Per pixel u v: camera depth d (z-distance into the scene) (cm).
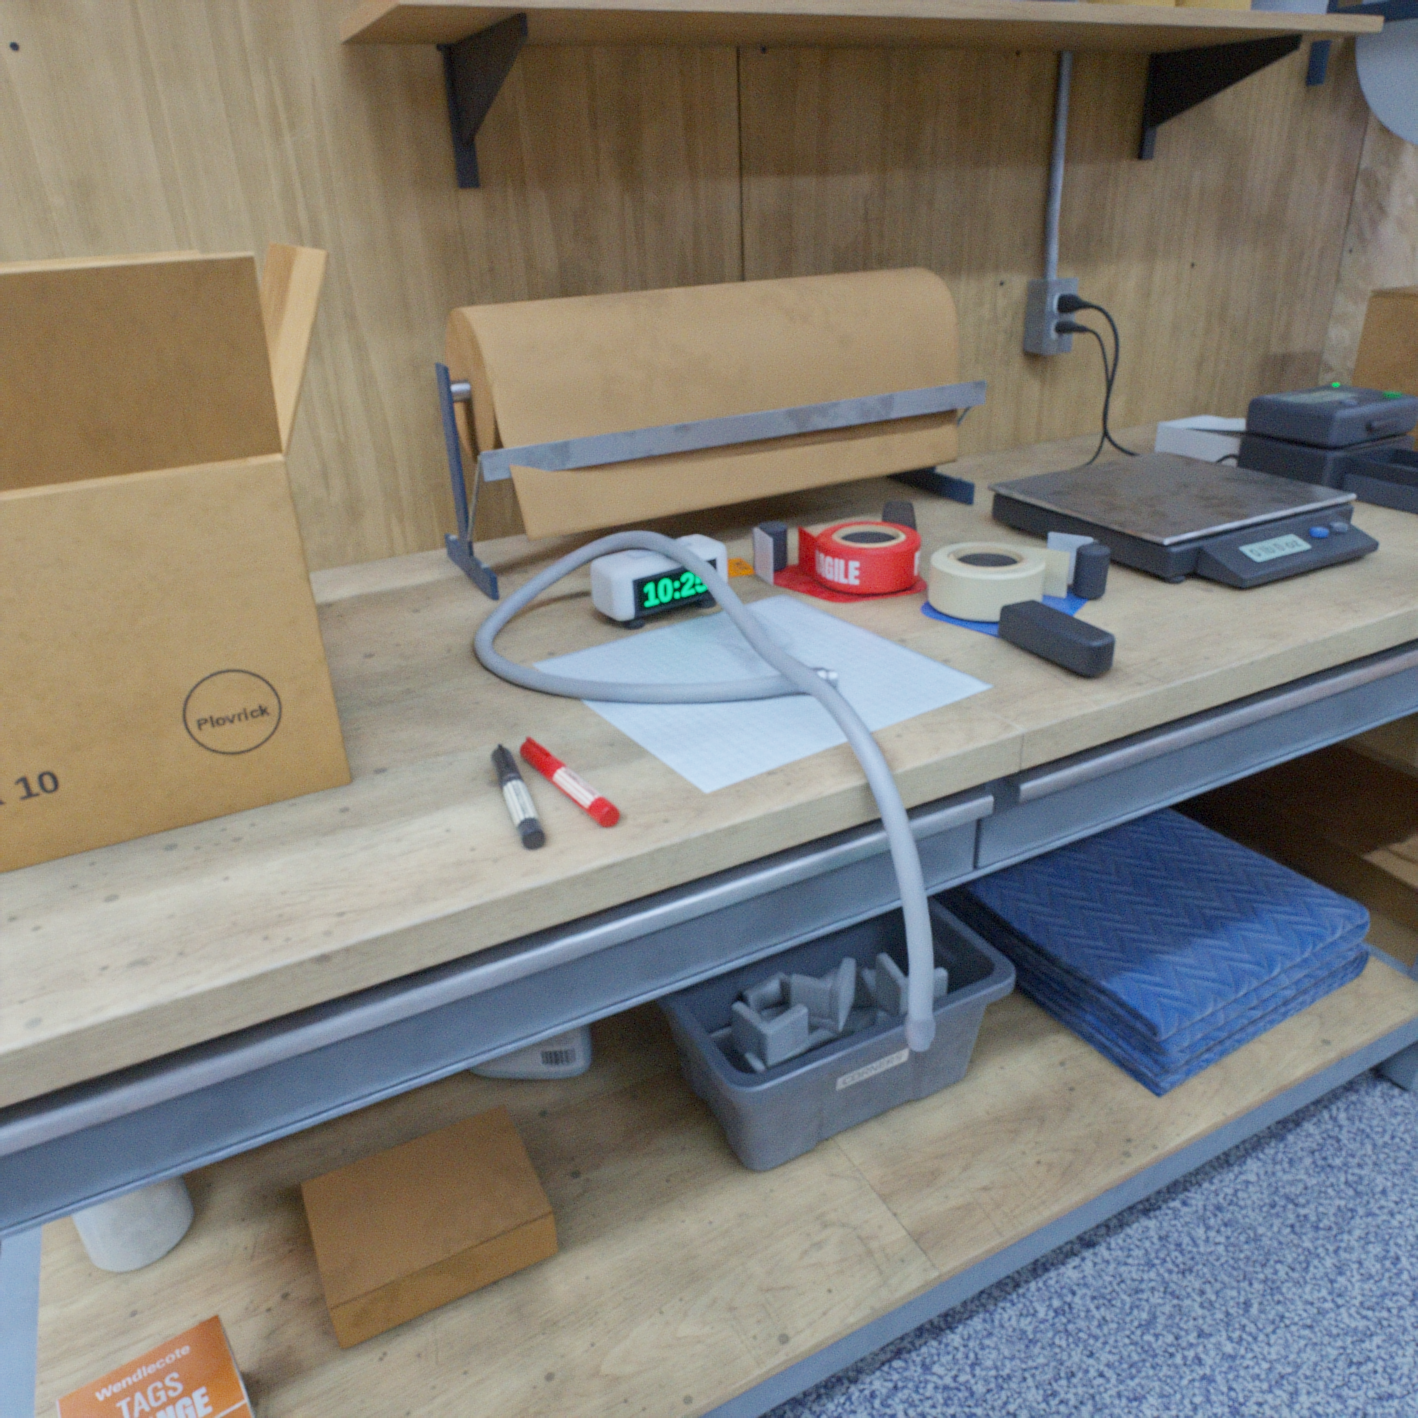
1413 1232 144.0
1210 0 132.4
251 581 74.0
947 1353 132.1
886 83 141.6
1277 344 194.2
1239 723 101.7
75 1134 66.3
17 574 67.4
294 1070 71.8
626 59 125.8
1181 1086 143.0
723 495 125.9
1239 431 157.9
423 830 76.4
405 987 70.8
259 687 76.9
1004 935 160.8
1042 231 161.7
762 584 120.1
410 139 118.7
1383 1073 167.5
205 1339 106.5
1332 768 211.1
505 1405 108.9
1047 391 173.7
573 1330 115.9
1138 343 178.8
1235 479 131.7
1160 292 176.9
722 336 121.6
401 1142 140.0
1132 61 157.8
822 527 138.3
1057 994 154.4
